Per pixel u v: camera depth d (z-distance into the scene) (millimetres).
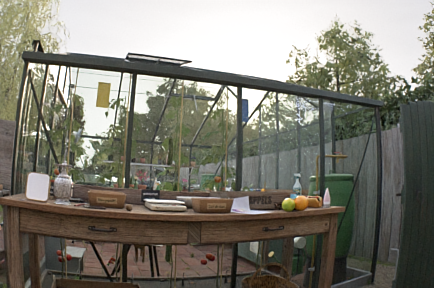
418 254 1595
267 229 1477
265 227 1491
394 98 4792
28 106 2173
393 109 4788
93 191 1533
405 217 1602
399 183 2851
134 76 2070
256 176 6245
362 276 2280
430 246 1650
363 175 3448
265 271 2689
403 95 4485
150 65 2056
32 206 1180
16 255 1124
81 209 1243
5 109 13911
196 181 9460
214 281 2470
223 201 1512
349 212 2478
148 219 1317
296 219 1553
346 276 2417
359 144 3602
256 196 1694
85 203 1508
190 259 3770
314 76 12212
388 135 3131
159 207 1469
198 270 3248
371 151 3376
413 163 1714
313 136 7331
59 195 1314
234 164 7367
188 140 33368
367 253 3080
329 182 2579
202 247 4581
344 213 2366
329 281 1529
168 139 2472
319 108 2474
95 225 1273
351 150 3735
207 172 8707
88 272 2772
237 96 2274
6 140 1647
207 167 9199
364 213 3302
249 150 10565
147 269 3165
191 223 1399
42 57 1856
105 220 1291
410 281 1533
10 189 1597
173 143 2525
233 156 11615
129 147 1964
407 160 1693
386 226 2901
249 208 1667
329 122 6831
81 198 1732
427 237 1651
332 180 2576
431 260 1635
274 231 1503
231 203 1526
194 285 2351
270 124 12656
